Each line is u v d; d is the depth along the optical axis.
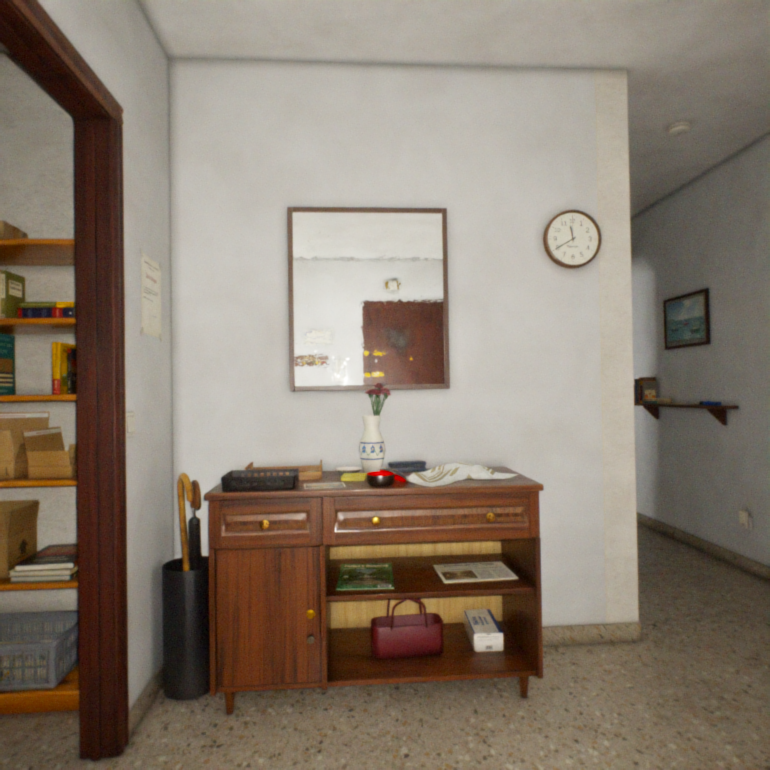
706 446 3.679
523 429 2.406
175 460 2.301
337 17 2.086
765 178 3.128
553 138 2.434
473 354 2.395
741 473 3.354
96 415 1.691
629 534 2.432
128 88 1.878
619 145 2.454
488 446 2.394
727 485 3.480
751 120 2.945
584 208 2.439
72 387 2.006
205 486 2.308
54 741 1.776
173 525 2.289
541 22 2.132
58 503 2.266
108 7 1.727
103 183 1.713
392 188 2.381
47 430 2.126
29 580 1.954
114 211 1.724
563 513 2.413
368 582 2.022
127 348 1.837
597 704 1.936
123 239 1.776
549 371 2.418
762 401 3.176
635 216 4.536
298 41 2.224
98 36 1.653
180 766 1.647
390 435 2.365
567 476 2.416
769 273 3.109
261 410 2.329
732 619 2.626
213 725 1.848
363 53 2.310
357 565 2.223
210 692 1.850
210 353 2.317
